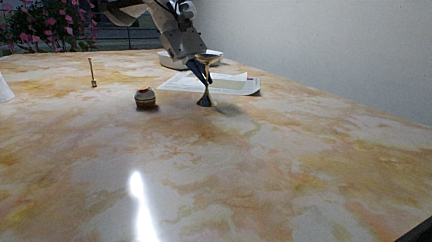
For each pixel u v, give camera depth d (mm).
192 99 760
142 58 1458
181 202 338
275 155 463
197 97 780
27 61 1272
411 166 441
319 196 358
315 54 1178
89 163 419
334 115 668
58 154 443
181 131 547
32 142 481
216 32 2107
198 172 405
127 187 364
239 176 398
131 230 291
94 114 624
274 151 477
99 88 845
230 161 439
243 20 1696
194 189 365
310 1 1151
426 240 617
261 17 1509
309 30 1186
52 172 392
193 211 323
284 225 305
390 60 876
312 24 1163
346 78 1048
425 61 783
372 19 909
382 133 569
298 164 436
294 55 1307
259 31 1551
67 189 356
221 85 921
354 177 404
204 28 2324
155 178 386
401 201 353
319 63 1165
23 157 431
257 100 770
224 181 385
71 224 297
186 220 308
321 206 339
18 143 476
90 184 368
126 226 297
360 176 407
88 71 1090
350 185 384
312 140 525
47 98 731
